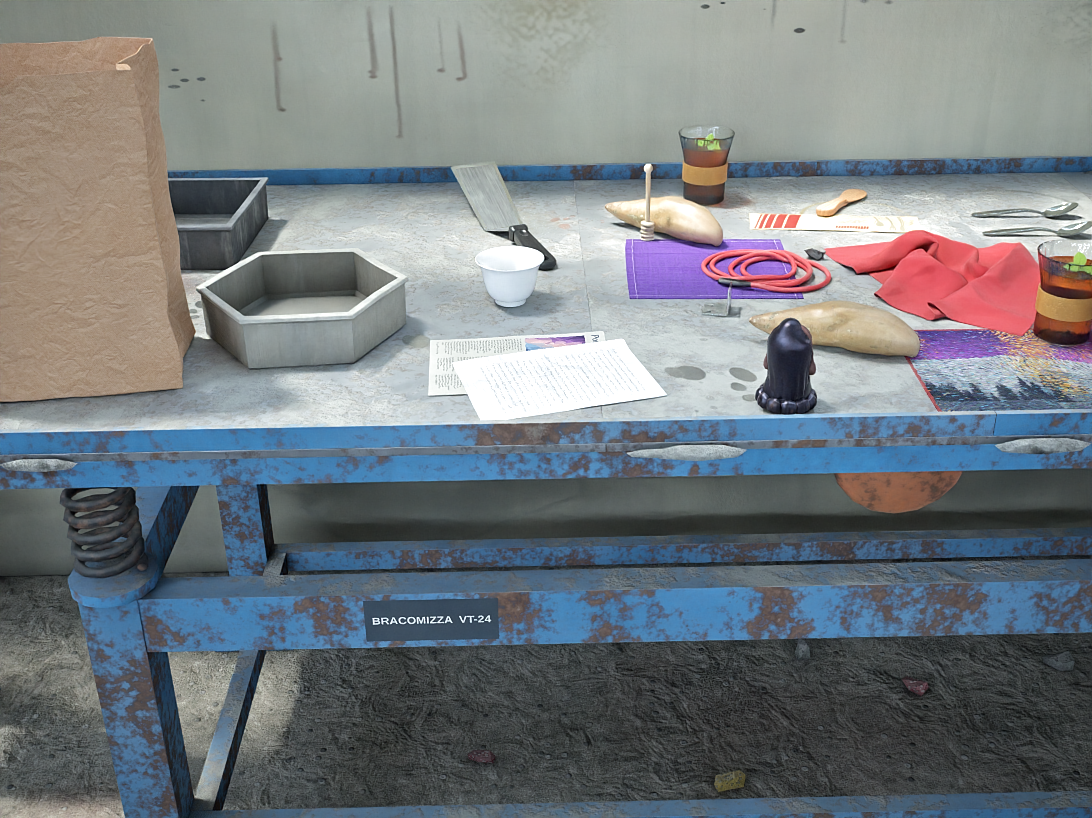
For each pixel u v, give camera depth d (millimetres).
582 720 2134
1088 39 2083
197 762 2056
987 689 2193
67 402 1419
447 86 2097
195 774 2032
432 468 1448
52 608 2427
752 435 1322
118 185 1327
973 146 2161
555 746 2080
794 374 1354
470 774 2025
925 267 1677
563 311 1631
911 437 1328
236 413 1392
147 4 2028
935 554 2312
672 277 1726
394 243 1858
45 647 2322
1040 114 2139
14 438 1307
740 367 1480
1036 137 2157
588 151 2152
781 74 2099
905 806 1725
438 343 1544
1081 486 2475
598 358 1500
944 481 1660
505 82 2096
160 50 2061
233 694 1942
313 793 1992
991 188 2055
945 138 2154
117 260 1360
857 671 2239
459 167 1989
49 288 1366
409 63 2079
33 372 1406
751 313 1619
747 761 2045
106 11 2032
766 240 1849
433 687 2212
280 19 2043
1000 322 1581
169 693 1644
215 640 1548
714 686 2207
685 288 1691
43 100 1273
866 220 1910
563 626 1549
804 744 2078
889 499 1669
